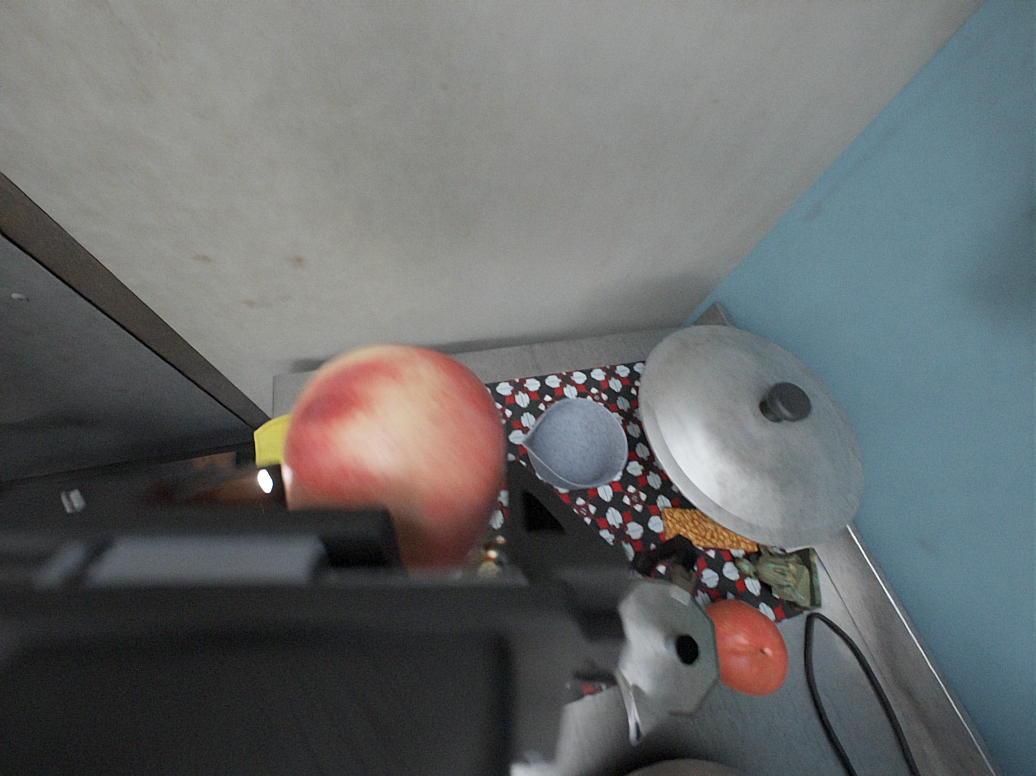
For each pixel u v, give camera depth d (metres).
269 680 0.054
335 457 0.104
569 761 0.353
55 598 0.061
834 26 0.294
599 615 0.101
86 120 0.236
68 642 0.058
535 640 0.060
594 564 0.093
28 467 0.578
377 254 0.384
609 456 0.439
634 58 0.280
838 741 0.390
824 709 0.408
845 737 0.399
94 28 0.203
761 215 0.474
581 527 0.103
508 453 0.480
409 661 0.056
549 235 0.417
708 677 0.281
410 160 0.307
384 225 0.355
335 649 0.057
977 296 0.334
